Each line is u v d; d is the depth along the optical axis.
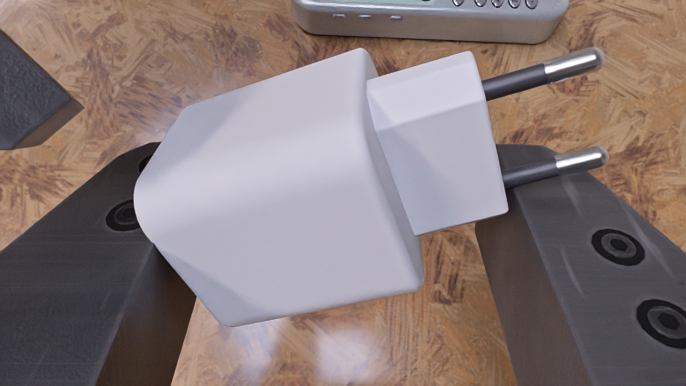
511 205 0.091
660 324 0.067
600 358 0.063
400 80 0.077
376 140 0.076
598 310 0.069
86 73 0.246
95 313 0.068
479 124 0.075
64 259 0.076
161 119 0.237
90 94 0.243
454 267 0.212
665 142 0.224
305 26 0.242
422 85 0.075
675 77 0.233
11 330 0.066
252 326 0.208
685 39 0.239
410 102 0.076
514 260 0.089
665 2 0.245
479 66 0.239
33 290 0.071
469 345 0.203
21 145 0.065
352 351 0.204
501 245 0.097
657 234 0.081
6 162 0.234
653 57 0.237
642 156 0.223
